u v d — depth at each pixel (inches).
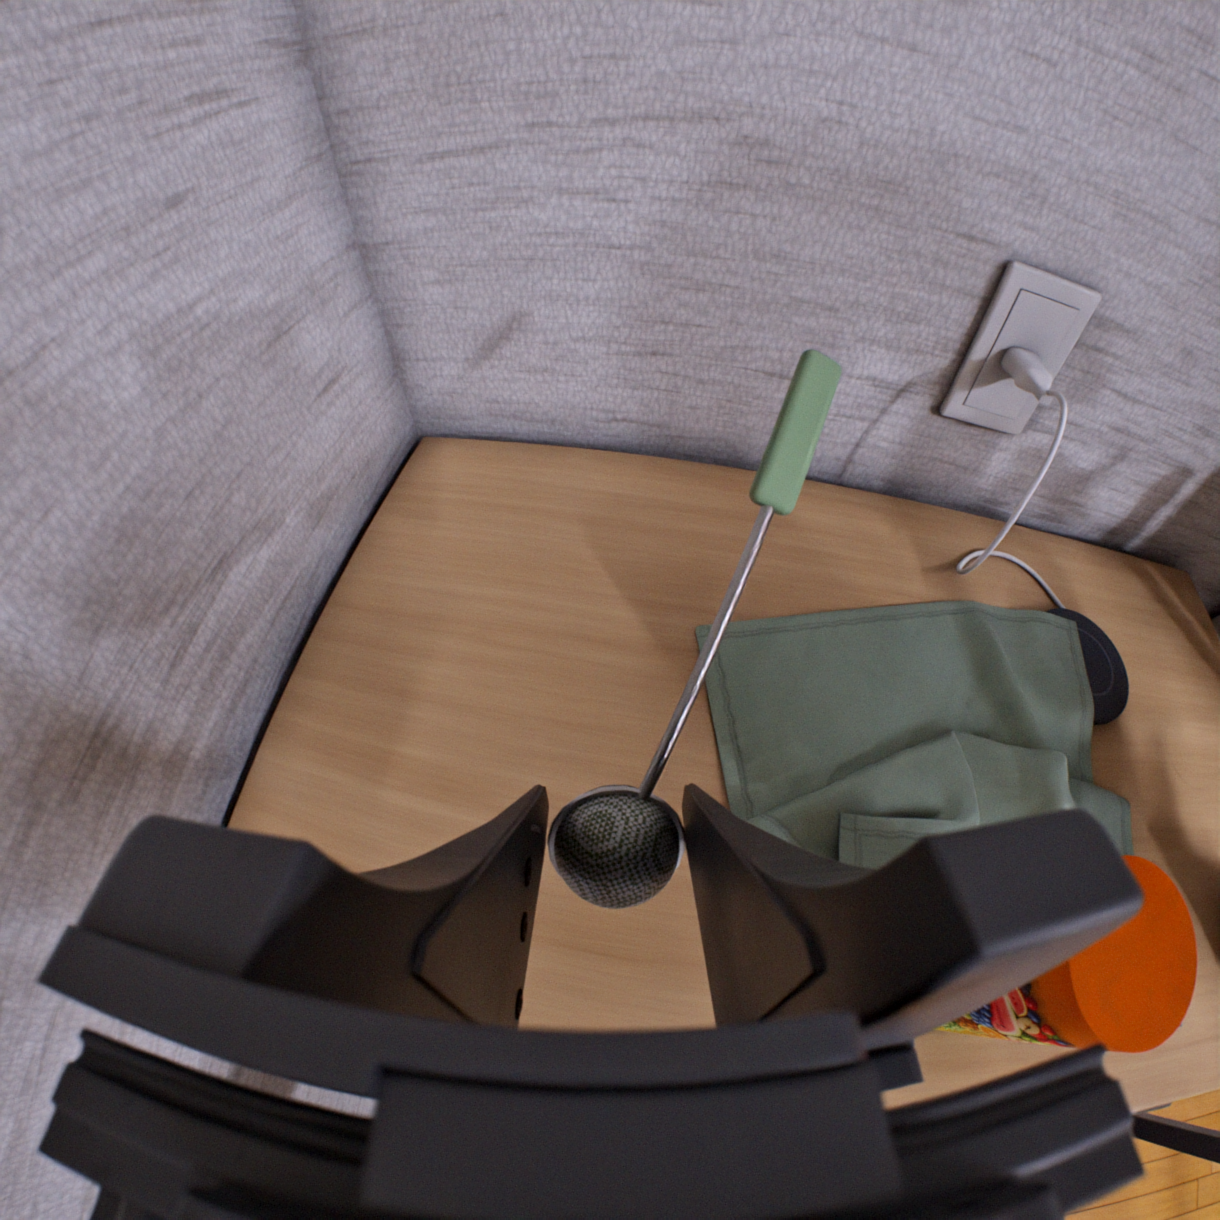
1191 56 3.77
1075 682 10.71
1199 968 6.82
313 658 11.95
